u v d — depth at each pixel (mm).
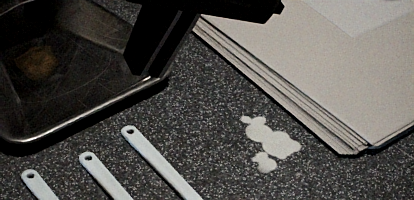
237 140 1046
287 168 1014
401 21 1214
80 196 968
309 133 1060
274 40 1167
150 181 990
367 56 1150
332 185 997
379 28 1199
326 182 1000
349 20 1209
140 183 987
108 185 972
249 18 539
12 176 986
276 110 1089
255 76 1125
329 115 1063
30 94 1085
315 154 1033
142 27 553
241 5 530
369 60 1144
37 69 1122
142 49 550
